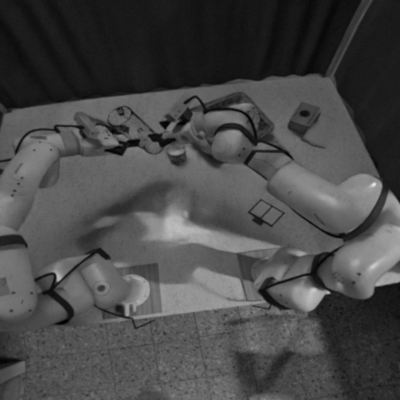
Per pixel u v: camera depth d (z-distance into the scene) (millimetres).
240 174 1229
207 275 1056
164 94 1421
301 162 1248
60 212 1170
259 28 1153
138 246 1106
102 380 1563
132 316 1003
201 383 1555
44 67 1192
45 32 1028
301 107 1262
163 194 1196
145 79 1347
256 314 1705
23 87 1291
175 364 1600
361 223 489
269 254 1075
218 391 1534
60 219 1158
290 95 1404
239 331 1668
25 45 1058
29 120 1372
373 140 1209
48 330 1680
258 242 1104
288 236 1112
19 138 684
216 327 1679
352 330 1652
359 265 473
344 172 1223
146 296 1012
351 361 1578
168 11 1025
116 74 1317
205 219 1146
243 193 1191
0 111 1370
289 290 642
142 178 1229
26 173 585
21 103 1373
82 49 1138
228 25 1117
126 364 1601
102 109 1389
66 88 1354
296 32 1186
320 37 1219
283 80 1446
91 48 1150
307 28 1180
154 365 1599
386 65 1053
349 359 1583
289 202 527
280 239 1107
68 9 955
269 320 1690
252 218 1145
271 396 1515
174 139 744
